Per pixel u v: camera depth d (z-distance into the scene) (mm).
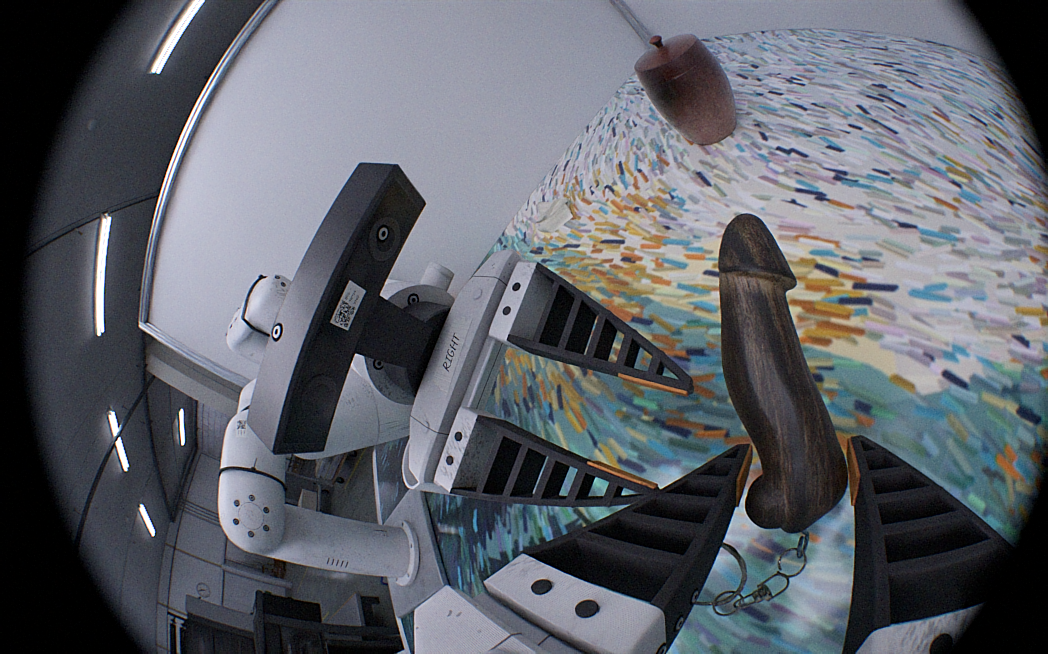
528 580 53
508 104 555
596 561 64
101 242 814
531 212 626
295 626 672
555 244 507
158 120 1052
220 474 215
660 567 51
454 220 627
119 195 931
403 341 135
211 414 5432
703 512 67
